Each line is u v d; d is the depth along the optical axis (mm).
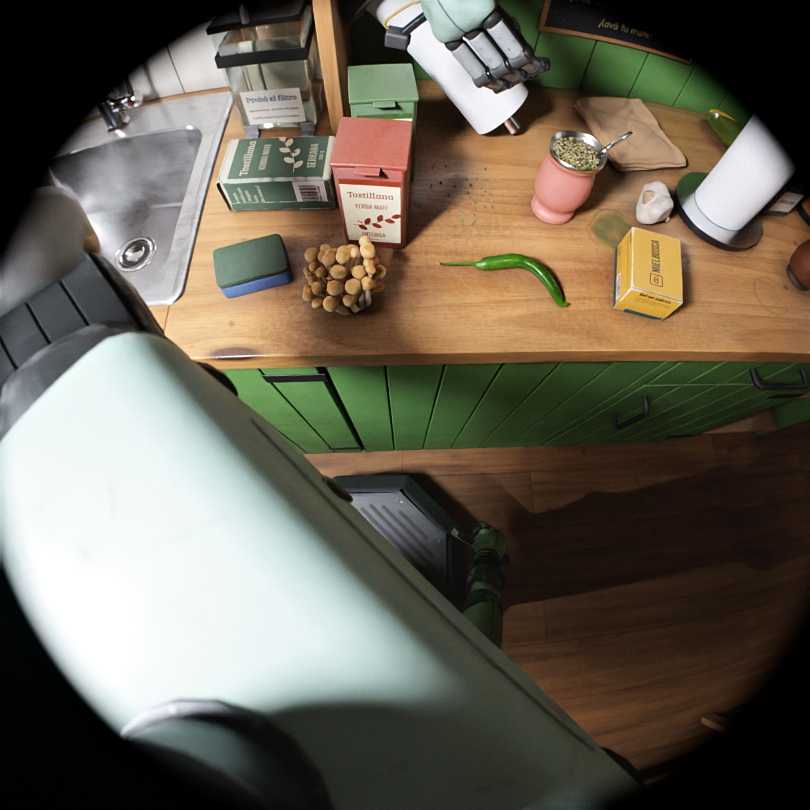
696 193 587
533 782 94
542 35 584
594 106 646
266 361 504
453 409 831
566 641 1206
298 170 506
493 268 533
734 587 1271
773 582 1278
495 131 633
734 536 1328
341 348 497
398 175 423
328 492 171
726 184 519
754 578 1282
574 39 586
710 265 571
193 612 102
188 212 551
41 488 109
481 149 617
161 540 108
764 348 531
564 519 1325
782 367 651
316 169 508
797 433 1465
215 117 620
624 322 529
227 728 89
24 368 153
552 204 532
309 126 603
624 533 1318
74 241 186
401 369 606
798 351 534
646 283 485
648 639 1214
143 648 98
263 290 517
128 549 106
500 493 1342
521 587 1253
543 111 659
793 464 1422
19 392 149
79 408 118
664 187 544
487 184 593
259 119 583
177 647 99
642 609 1243
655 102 697
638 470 1388
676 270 494
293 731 95
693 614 1241
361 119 434
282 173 504
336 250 480
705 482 1385
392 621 109
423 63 520
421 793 91
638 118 647
